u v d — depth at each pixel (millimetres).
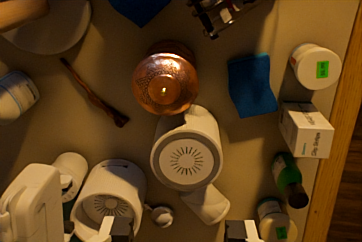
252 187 769
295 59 635
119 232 199
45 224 497
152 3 617
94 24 658
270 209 739
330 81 610
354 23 654
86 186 684
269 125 720
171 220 782
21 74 677
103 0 643
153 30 659
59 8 632
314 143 600
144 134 731
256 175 759
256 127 722
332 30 656
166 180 632
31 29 644
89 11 635
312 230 802
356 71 680
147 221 802
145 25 657
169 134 603
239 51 670
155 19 653
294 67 621
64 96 705
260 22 652
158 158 618
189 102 579
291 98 700
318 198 775
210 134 614
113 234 197
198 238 815
